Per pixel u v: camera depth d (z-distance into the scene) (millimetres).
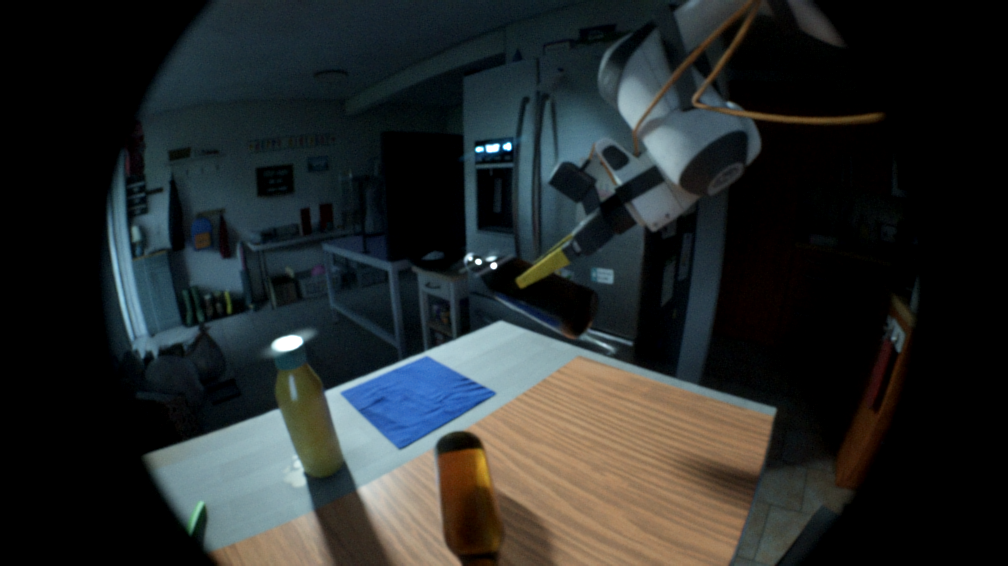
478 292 1795
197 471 329
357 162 4477
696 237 1749
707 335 1801
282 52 2113
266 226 3720
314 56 2381
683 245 1553
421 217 2251
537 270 447
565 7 1900
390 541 304
